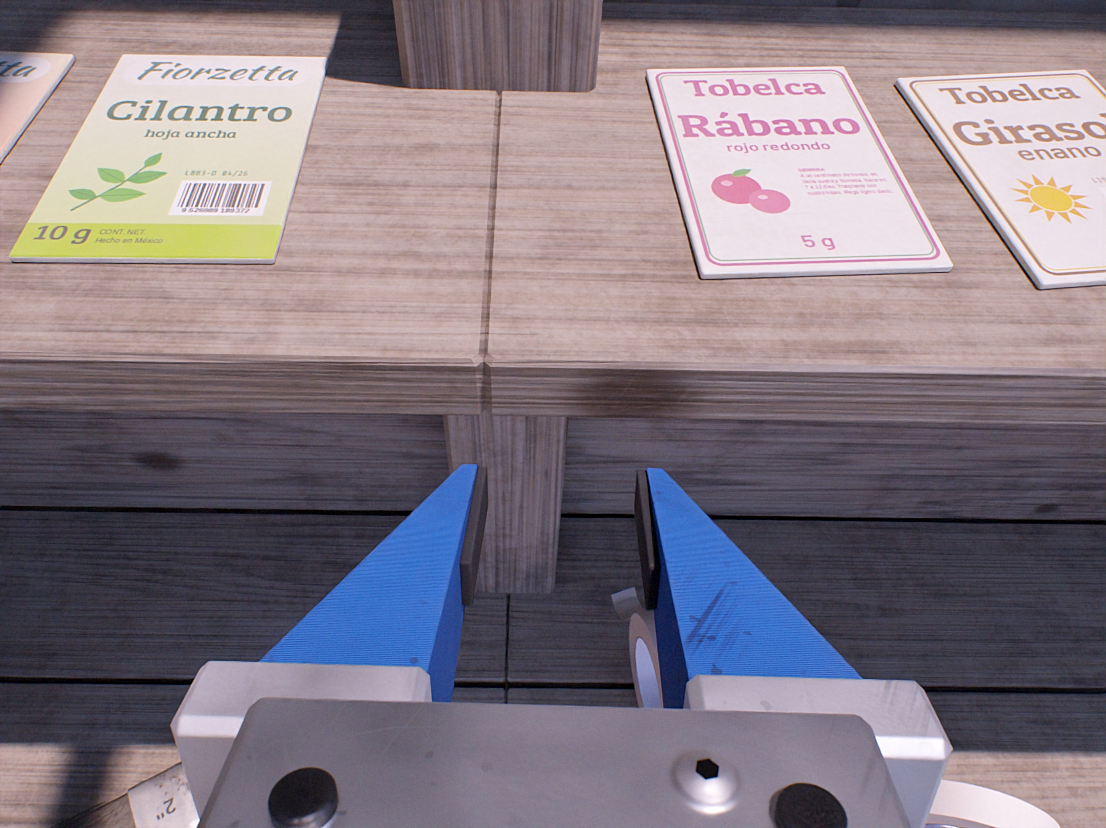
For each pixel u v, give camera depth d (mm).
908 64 311
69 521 652
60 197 247
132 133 268
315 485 633
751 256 238
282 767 77
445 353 216
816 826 70
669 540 142
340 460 605
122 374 219
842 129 278
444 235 245
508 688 580
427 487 635
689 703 102
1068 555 654
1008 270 241
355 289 230
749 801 74
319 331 220
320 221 247
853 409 231
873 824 72
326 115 282
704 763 76
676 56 311
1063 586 637
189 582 623
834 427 571
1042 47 321
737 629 119
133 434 580
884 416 233
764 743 80
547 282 233
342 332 220
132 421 567
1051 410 231
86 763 542
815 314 228
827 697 101
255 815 73
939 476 621
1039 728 570
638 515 164
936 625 615
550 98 291
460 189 258
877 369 218
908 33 326
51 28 313
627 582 631
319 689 102
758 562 644
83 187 250
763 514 666
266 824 72
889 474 619
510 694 576
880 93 298
